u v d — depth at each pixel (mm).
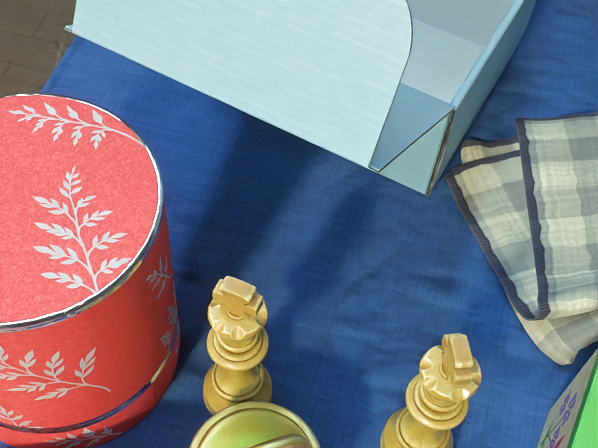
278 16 283
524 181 445
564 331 388
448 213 444
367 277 419
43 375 299
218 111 475
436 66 502
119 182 302
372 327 404
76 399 322
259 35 289
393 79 275
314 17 278
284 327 401
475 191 446
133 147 312
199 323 400
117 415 350
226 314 314
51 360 292
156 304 320
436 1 506
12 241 286
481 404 385
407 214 442
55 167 305
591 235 421
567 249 419
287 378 387
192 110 474
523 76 503
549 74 505
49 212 293
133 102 475
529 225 432
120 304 290
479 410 383
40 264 282
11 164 304
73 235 289
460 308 412
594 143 453
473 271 424
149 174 305
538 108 489
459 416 323
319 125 292
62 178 302
